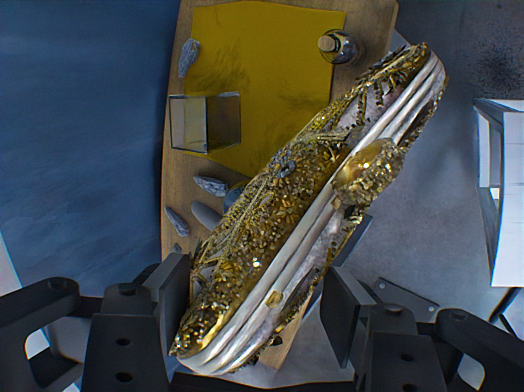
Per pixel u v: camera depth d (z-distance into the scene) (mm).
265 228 100
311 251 105
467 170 976
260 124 453
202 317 87
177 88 520
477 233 1010
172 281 85
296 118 420
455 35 849
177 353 87
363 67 352
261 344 91
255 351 95
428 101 123
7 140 422
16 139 440
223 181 526
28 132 463
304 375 1773
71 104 547
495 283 457
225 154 503
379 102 118
